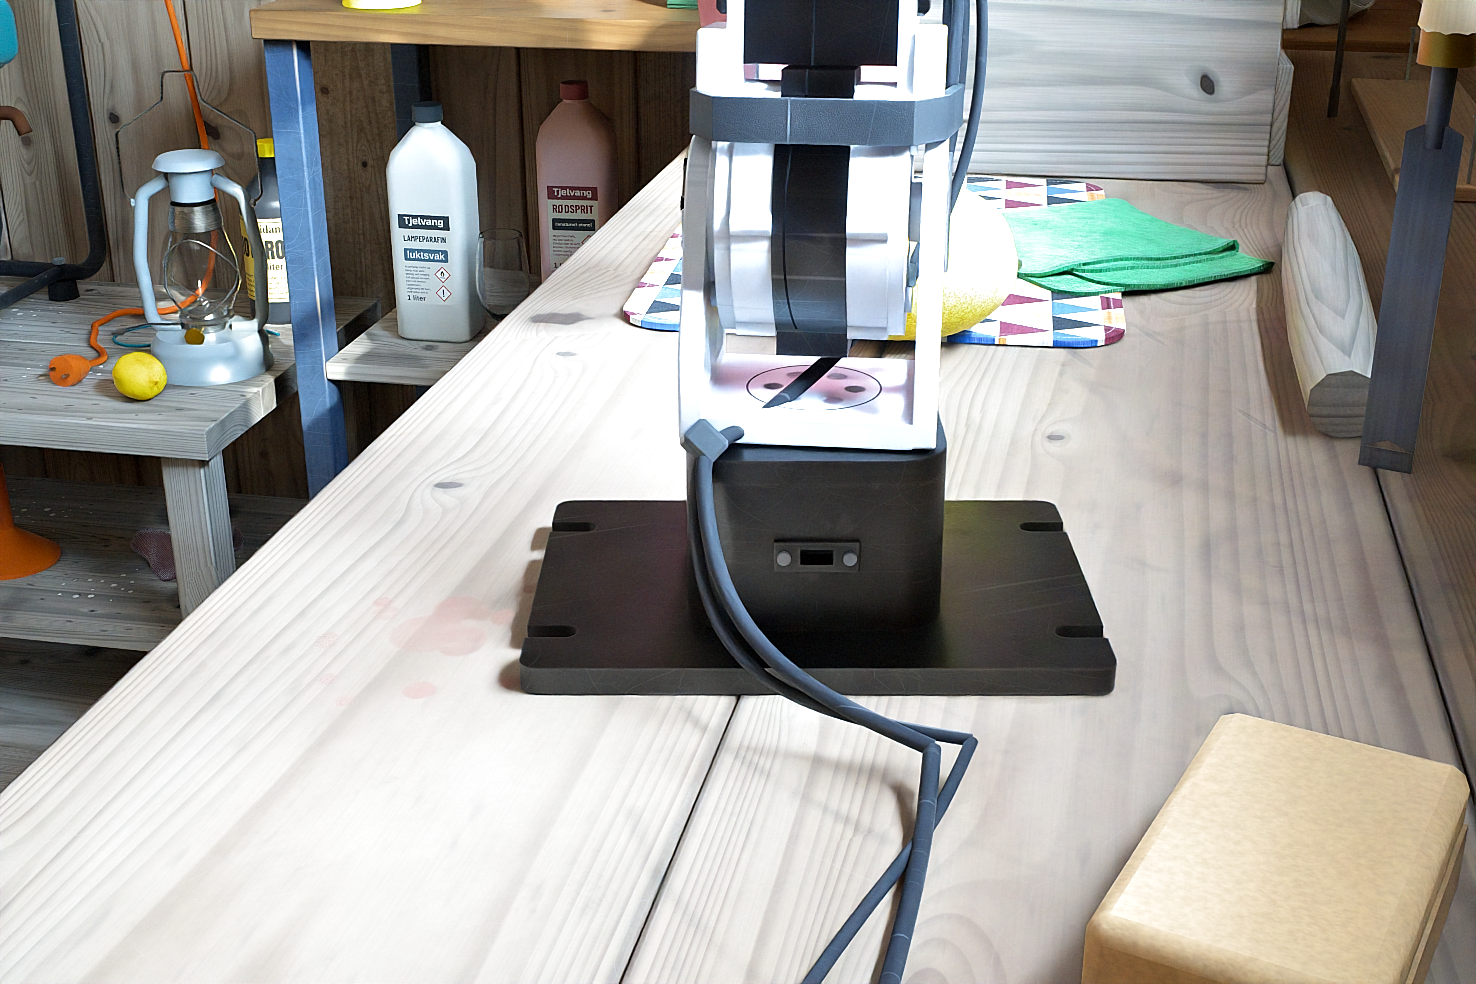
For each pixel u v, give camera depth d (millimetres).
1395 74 1500
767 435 559
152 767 517
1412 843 427
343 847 480
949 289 816
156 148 2404
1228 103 1135
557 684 553
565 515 656
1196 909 404
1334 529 665
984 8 591
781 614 570
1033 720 540
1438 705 547
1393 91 1380
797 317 554
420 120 1999
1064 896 459
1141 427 761
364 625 598
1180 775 511
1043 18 1134
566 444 746
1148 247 979
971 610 585
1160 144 1152
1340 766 458
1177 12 1120
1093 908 455
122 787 508
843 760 519
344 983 429
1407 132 674
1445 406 782
